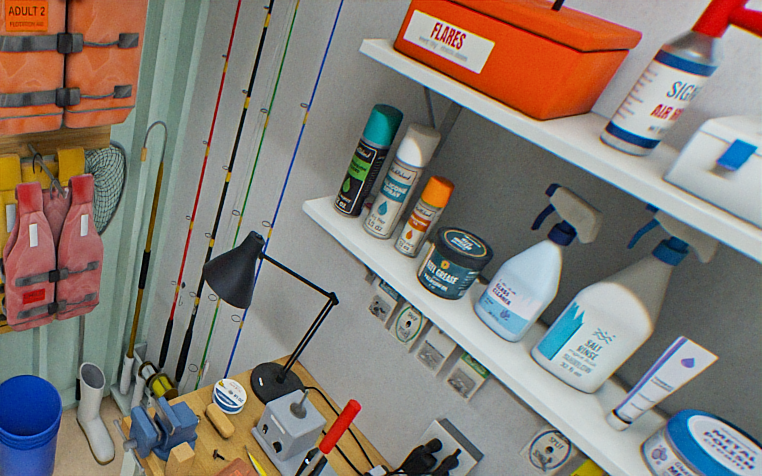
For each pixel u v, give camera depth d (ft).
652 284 2.443
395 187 3.414
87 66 4.064
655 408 2.801
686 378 2.389
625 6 2.609
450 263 3.107
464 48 2.744
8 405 7.184
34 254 4.964
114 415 8.369
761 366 2.456
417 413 4.162
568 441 3.110
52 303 5.426
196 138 5.972
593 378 2.733
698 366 2.348
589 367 2.722
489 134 3.278
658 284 2.434
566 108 2.573
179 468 3.902
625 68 2.657
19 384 7.068
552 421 2.691
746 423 2.539
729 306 2.508
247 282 3.930
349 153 4.214
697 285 2.590
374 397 4.506
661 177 2.239
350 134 4.169
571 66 2.376
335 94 4.214
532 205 3.151
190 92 5.826
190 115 5.981
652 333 2.781
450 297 3.220
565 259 3.059
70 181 4.869
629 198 2.749
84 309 5.763
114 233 6.924
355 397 4.694
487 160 3.320
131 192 6.464
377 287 4.081
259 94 4.956
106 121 4.456
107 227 6.640
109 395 8.637
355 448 4.563
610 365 2.663
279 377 4.799
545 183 3.068
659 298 2.457
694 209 2.072
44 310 5.448
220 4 5.166
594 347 2.674
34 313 5.393
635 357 2.866
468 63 2.742
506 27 2.559
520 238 3.246
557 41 2.393
